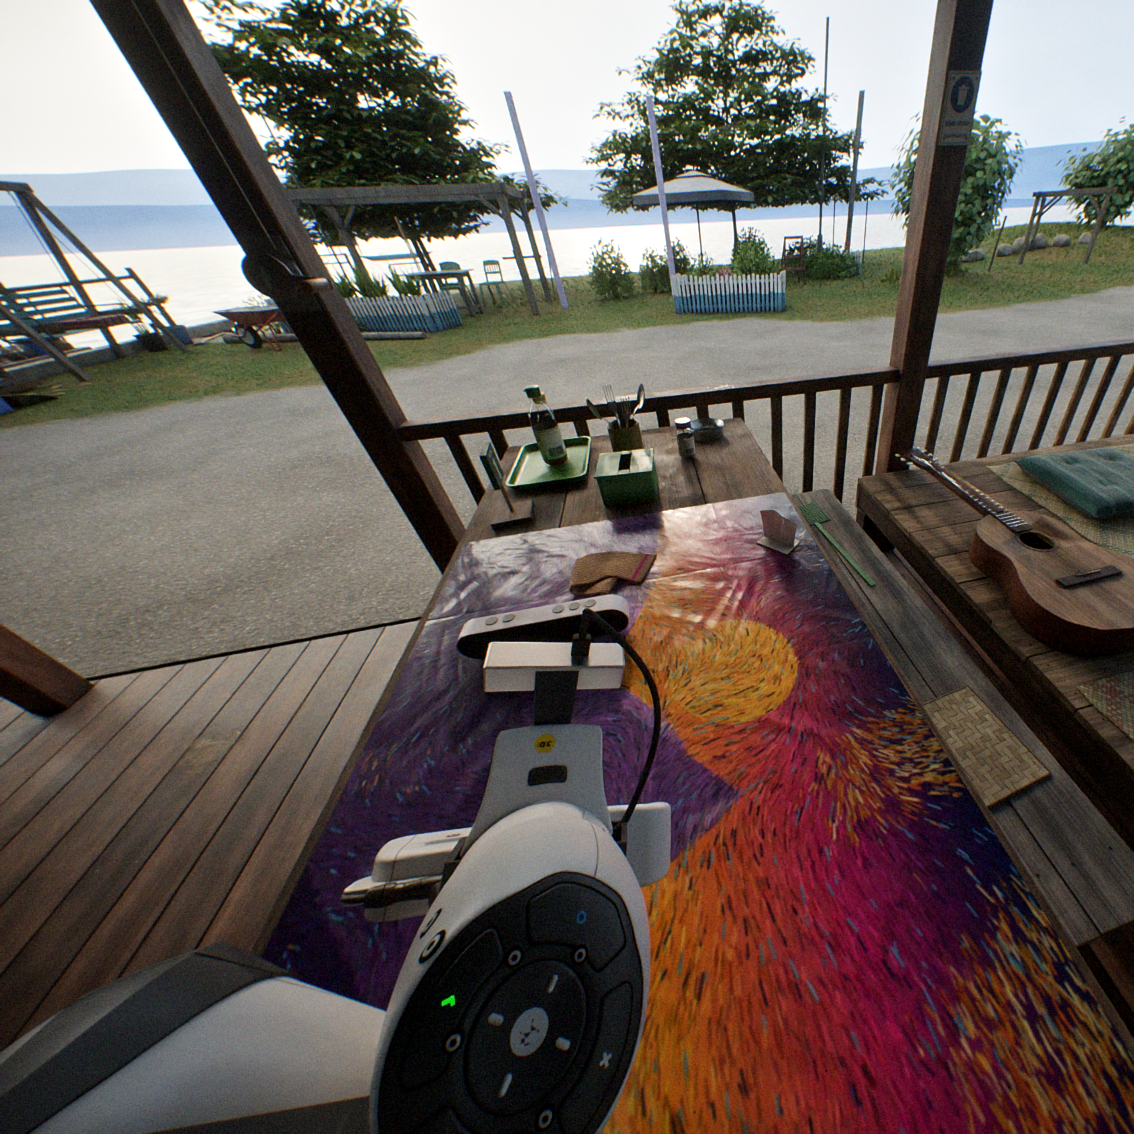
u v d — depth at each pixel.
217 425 3.839
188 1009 0.140
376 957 0.385
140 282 6.951
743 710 0.565
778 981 0.363
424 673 0.633
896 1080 0.319
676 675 0.613
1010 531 1.247
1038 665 0.991
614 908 0.156
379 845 0.456
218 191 0.933
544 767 0.272
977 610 1.155
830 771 0.499
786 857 0.433
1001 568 1.188
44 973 0.957
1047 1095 0.311
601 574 0.776
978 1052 0.328
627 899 0.163
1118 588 1.046
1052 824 0.717
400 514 2.482
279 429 3.694
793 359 4.877
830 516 1.479
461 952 0.134
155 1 0.791
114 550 2.298
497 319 7.856
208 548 2.279
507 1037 0.127
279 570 2.102
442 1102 0.116
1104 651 0.993
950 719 0.867
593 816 0.258
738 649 0.646
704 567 0.803
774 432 1.604
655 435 1.318
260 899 1.050
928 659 0.991
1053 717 0.971
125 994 0.137
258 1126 0.126
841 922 0.392
